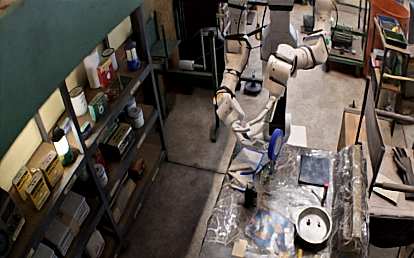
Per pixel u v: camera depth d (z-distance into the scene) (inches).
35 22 12.03
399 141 104.80
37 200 54.37
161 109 124.78
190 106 132.70
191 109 131.19
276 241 44.45
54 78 14.10
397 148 65.11
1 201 46.82
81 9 15.28
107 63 82.65
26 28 11.51
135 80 84.68
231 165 55.10
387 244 57.01
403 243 55.32
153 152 108.40
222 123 122.42
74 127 61.41
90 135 70.17
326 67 139.61
